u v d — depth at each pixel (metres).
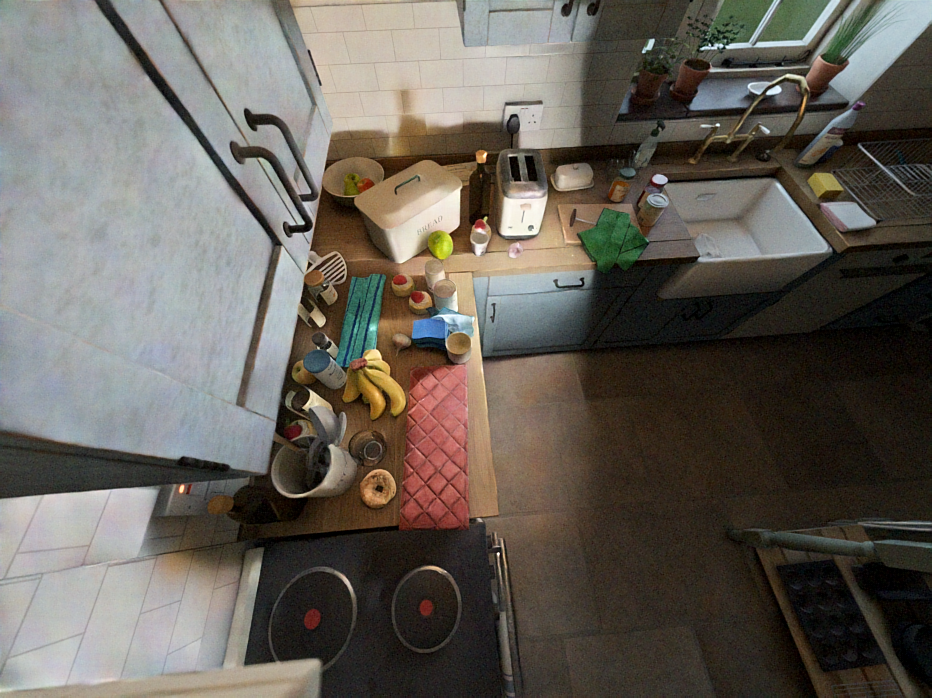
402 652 0.661
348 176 1.170
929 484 1.648
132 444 0.204
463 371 0.916
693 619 1.405
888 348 2.004
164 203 0.250
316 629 0.674
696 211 1.509
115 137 0.216
